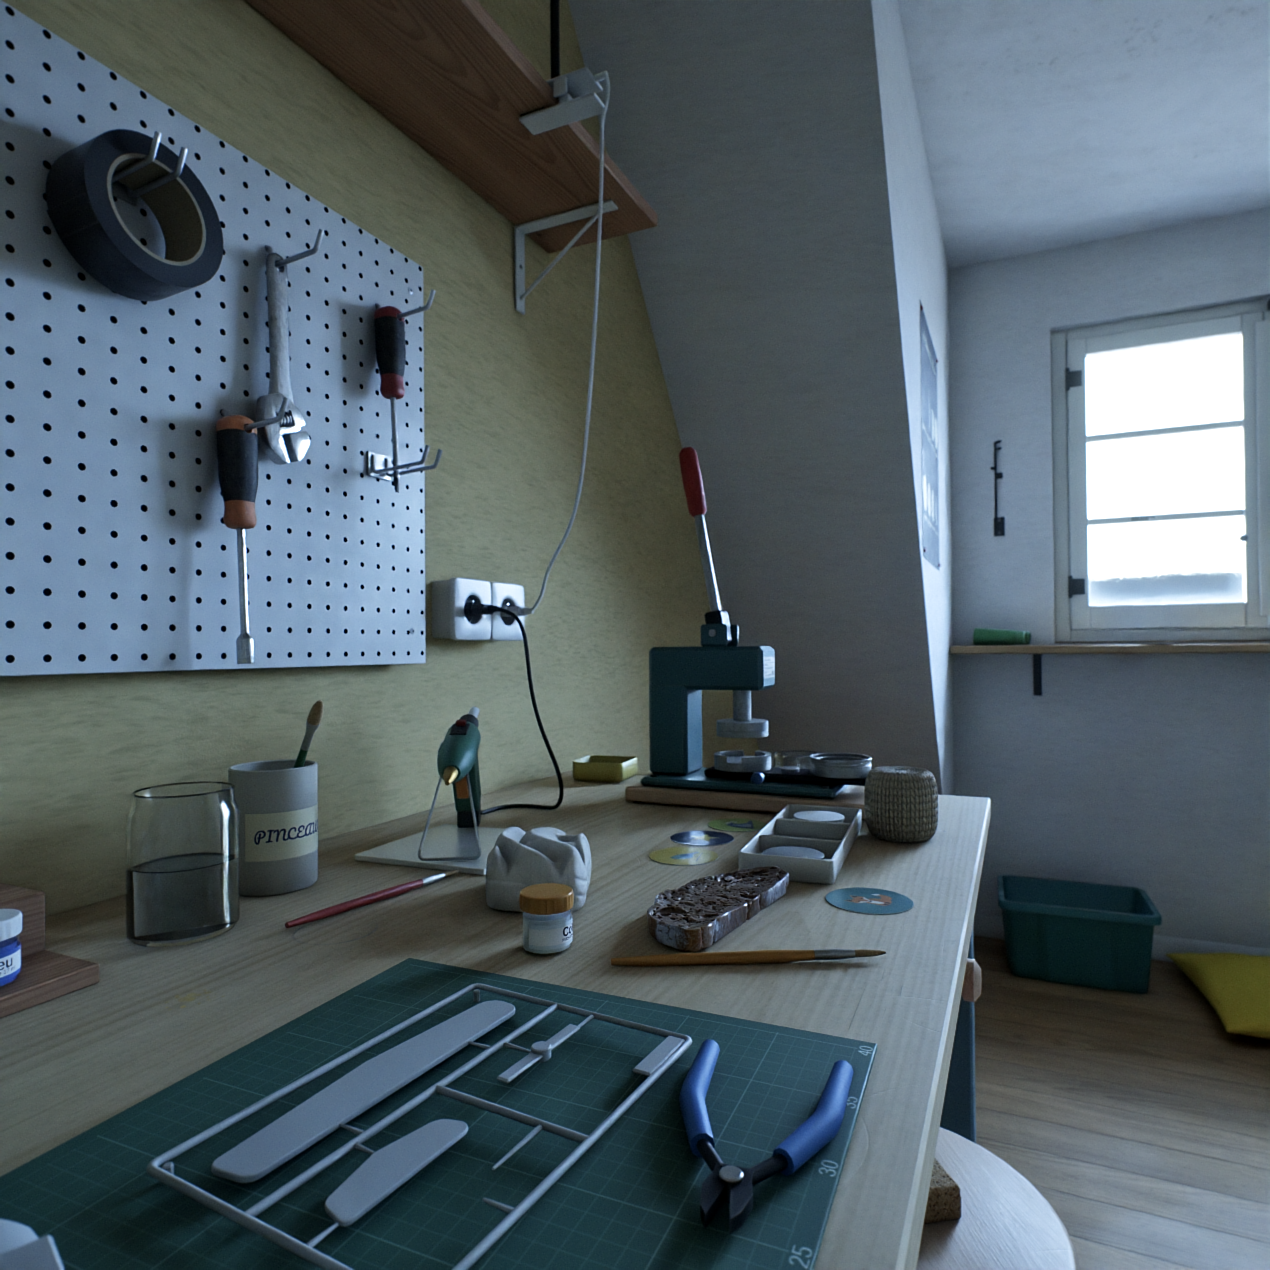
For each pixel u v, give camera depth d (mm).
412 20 840
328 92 914
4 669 595
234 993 489
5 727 615
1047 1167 1465
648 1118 350
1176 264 2422
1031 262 2589
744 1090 372
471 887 703
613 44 1429
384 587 952
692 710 1110
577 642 1415
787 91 1385
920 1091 375
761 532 1937
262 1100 353
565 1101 364
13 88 605
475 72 916
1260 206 2325
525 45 1287
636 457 1644
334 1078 385
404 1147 320
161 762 727
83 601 645
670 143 1494
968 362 2668
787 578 1992
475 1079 383
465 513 1132
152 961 541
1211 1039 1933
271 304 792
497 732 1195
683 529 1871
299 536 840
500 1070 391
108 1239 281
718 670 1070
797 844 786
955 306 2686
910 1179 314
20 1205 299
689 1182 308
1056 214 2359
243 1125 348
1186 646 2238
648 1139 336
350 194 943
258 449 796
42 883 637
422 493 1015
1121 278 2482
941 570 2317
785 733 2318
